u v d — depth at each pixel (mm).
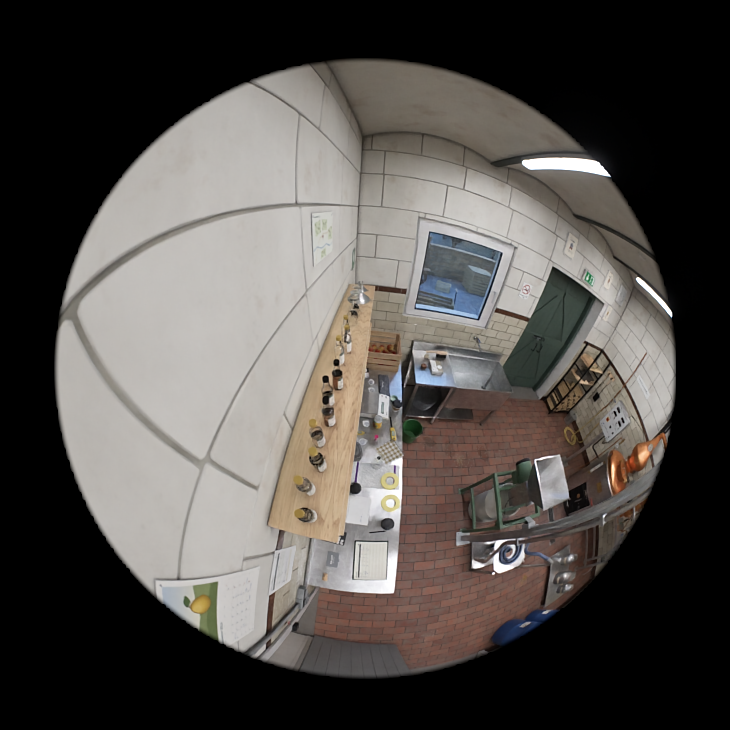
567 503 1391
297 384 700
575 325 2052
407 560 1409
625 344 1213
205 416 249
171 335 170
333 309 1151
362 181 1209
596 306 1514
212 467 253
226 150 111
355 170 963
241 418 359
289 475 555
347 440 665
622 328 1259
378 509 1167
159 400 154
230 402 328
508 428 2611
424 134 768
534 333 2359
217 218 190
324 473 574
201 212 149
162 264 125
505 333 2148
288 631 247
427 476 2147
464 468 2200
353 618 836
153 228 86
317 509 488
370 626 747
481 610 690
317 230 621
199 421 233
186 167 73
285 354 567
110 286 58
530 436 2474
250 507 358
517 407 2908
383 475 1332
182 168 68
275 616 256
